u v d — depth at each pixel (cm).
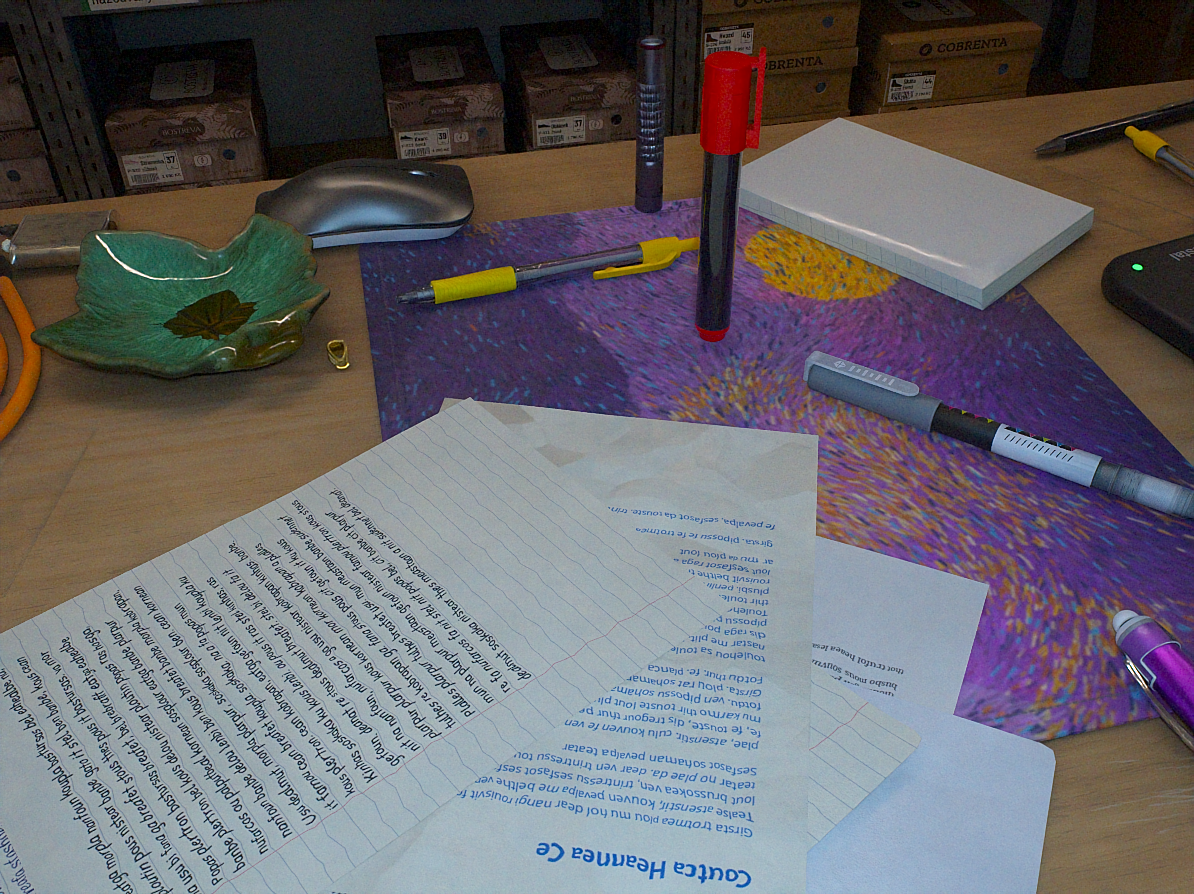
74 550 41.1
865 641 37.1
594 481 43.0
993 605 38.3
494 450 44.3
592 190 61.1
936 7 224.8
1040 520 41.3
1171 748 34.2
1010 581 39.1
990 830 32.0
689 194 60.7
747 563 39.7
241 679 36.3
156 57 211.6
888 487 42.8
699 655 36.5
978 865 31.2
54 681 36.4
